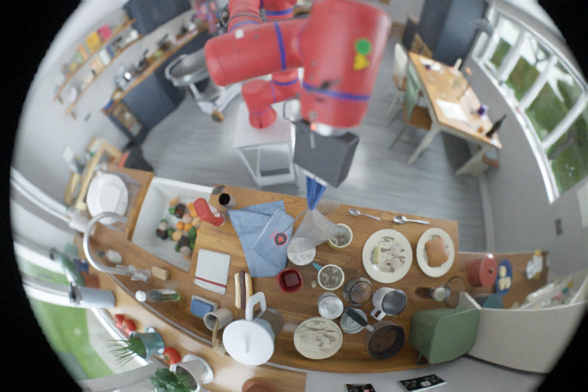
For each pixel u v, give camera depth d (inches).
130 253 24.88
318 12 5.35
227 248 26.05
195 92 61.65
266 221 26.77
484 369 7.71
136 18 33.99
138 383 5.70
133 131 75.41
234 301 22.92
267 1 16.40
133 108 68.06
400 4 100.97
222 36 7.84
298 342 19.10
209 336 17.47
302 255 21.49
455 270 23.37
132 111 68.76
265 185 64.48
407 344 19.38
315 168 12.51
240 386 12.53
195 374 10.38
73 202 35.00
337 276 24.17
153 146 81.94
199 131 83.14
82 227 21.09
